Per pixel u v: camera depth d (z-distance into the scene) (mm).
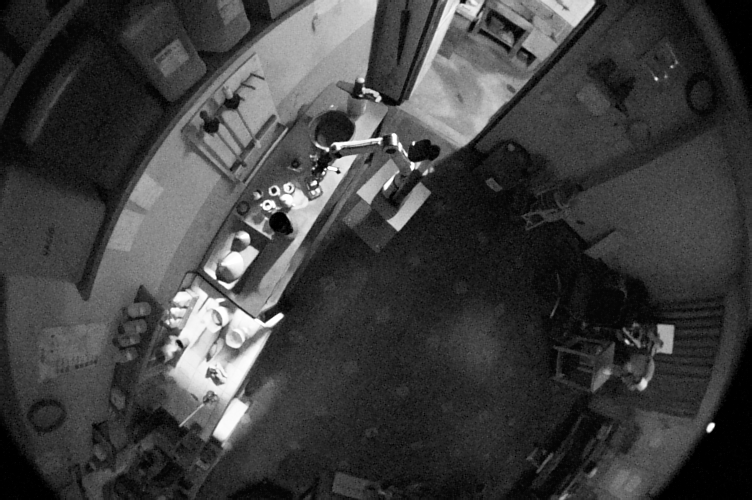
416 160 733
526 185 2042
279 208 1277
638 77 570
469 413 1807
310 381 1824
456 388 1878
